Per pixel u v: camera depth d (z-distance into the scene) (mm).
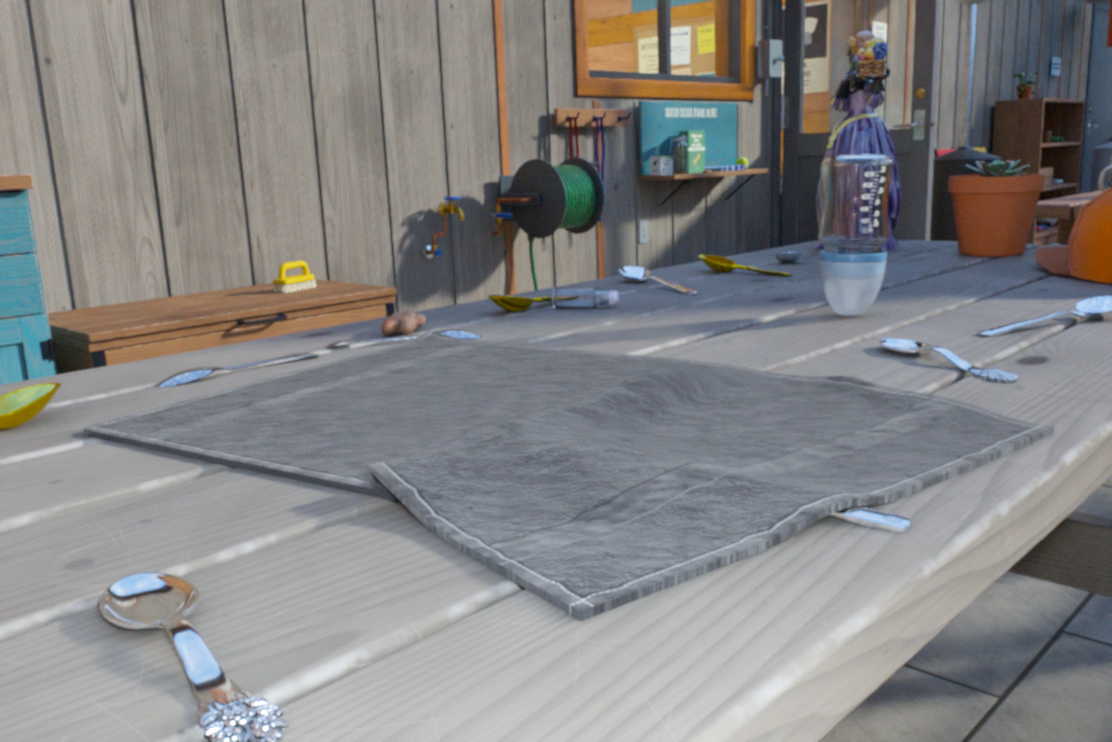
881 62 1449
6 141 2799
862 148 1512
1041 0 8649
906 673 1718
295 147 3473
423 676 324
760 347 834
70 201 2939
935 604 402
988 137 8156
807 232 5784
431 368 781
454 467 496
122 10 2986
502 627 355
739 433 572
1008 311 964
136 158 3073
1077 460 531
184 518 478
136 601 385
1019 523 470
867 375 721
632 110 4788
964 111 6533
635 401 612
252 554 432
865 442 545
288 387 733
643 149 4811
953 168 6463
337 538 446
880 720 1581
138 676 331
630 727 291
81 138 2946
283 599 386
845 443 544
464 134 4032
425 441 579
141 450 598
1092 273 1130
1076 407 614
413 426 612
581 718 296
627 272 1296
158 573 399
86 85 2937
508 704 305
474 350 847
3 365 2365
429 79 3866
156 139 3104
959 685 1674
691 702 303
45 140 2874
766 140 5692
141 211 3105
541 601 375
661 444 554
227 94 3264
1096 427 571
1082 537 1333
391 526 458
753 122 5573
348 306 3022
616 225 4810
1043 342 812
